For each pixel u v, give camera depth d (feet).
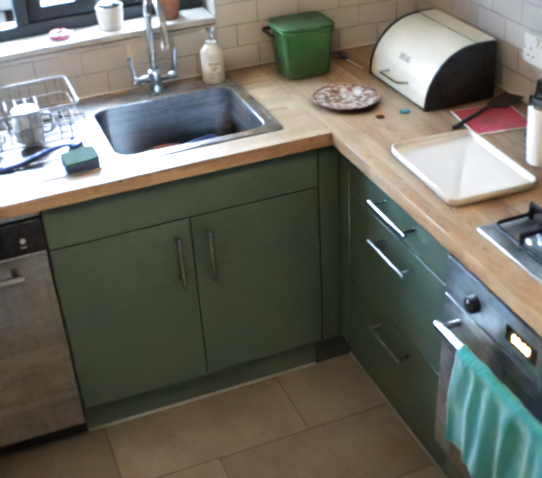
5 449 8.797
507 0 8.335
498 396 5.847
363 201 8.092
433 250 7.007
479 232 6.451
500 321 6.007
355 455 8.632
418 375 7.851
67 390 8.403
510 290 5.808
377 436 8.844
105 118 8.791
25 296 7.731
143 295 8.266
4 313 7.729
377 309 8.389
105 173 7.542
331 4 9.644
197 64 9.376
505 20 8.451
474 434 6.303
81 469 8.609
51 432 8.920
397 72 8.752
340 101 8.617
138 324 8.404
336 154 8.347
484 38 8.322
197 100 9.098
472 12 8.957
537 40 7.814
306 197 8.453
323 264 8.936
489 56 8.326
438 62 8.253
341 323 9.420
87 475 8.537
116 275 8.044
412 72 8.522
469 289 6.317
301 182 8.346
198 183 7.916
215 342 8.879
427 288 7.270
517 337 5.837
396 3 9.952
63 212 7.529
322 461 8.584
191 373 8.953
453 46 8.286
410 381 8.050
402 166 7.407
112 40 8.856
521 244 6.142
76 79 8.931
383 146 7.751
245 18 9.332
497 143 7.714
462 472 7.130
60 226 7.582
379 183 7.356
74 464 8.671
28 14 8.855
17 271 7.544
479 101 8.529
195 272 8.416
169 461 8.667
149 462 8.664
